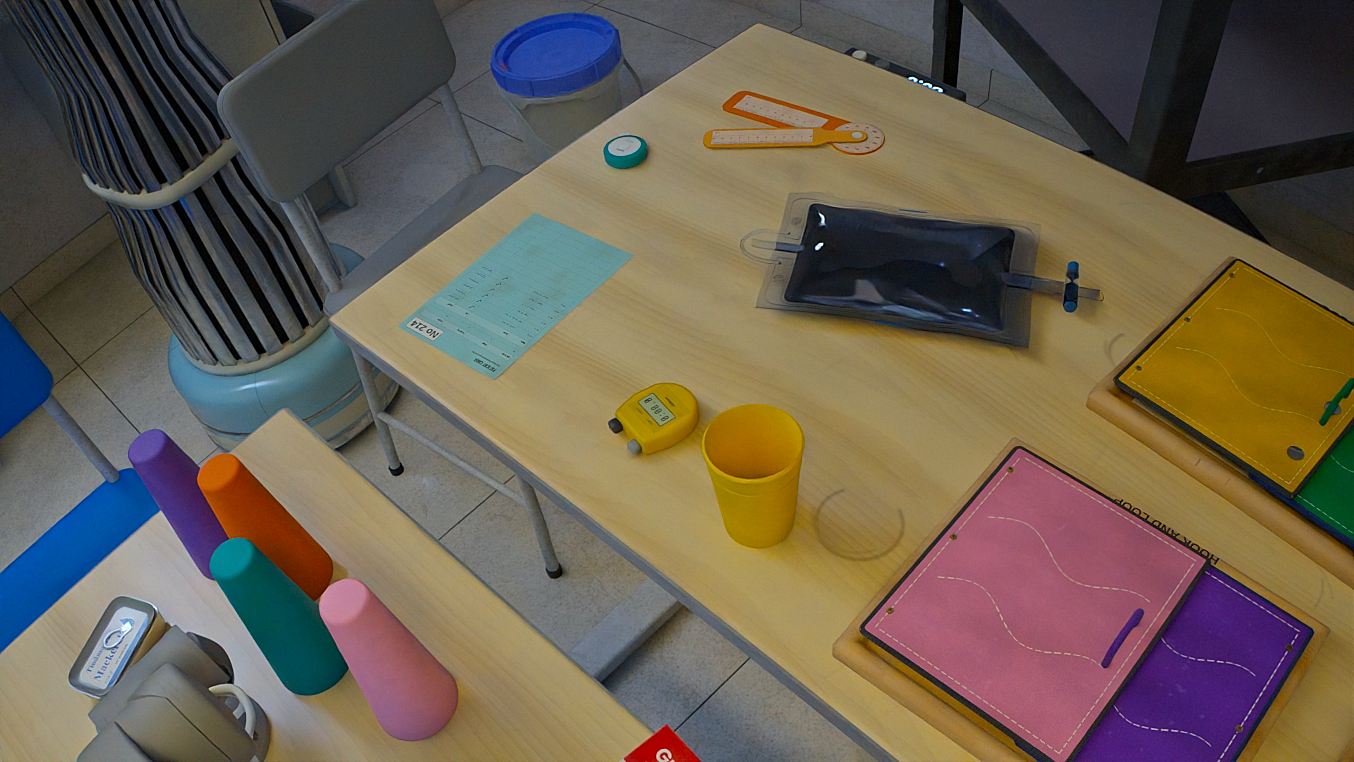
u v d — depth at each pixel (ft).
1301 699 2.324
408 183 8.106
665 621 5.714
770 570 2.741
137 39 4.508
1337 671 2.337
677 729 5.473
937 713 2.416
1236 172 3.816
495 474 6.467
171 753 1.585
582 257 3.430
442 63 4.951
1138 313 2.947
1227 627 2.358
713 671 5.591
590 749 2.812
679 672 5.622
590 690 2.893
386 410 6.897
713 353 3.127
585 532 6.145
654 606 5.662
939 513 2.735
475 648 3.018
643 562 2.831
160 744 1.581
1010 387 2.891
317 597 3.195
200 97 4.883
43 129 7.524
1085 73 4.180
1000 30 4.523
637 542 2.851
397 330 3.420
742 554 2.778
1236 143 3.834
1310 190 6.009
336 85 4.602
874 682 2.523
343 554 3.263
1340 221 5.991
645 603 5.680
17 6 4.232
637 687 5.624
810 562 2.732
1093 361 2.888
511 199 3.655
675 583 2.781
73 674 3.126
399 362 3.343
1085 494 2.573
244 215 5.452
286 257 5.705
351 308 3.520
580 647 5.623
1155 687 2.324
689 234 3.402
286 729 3.004
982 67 7.302
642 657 5.702
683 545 2.822
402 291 3.512
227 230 5.360
